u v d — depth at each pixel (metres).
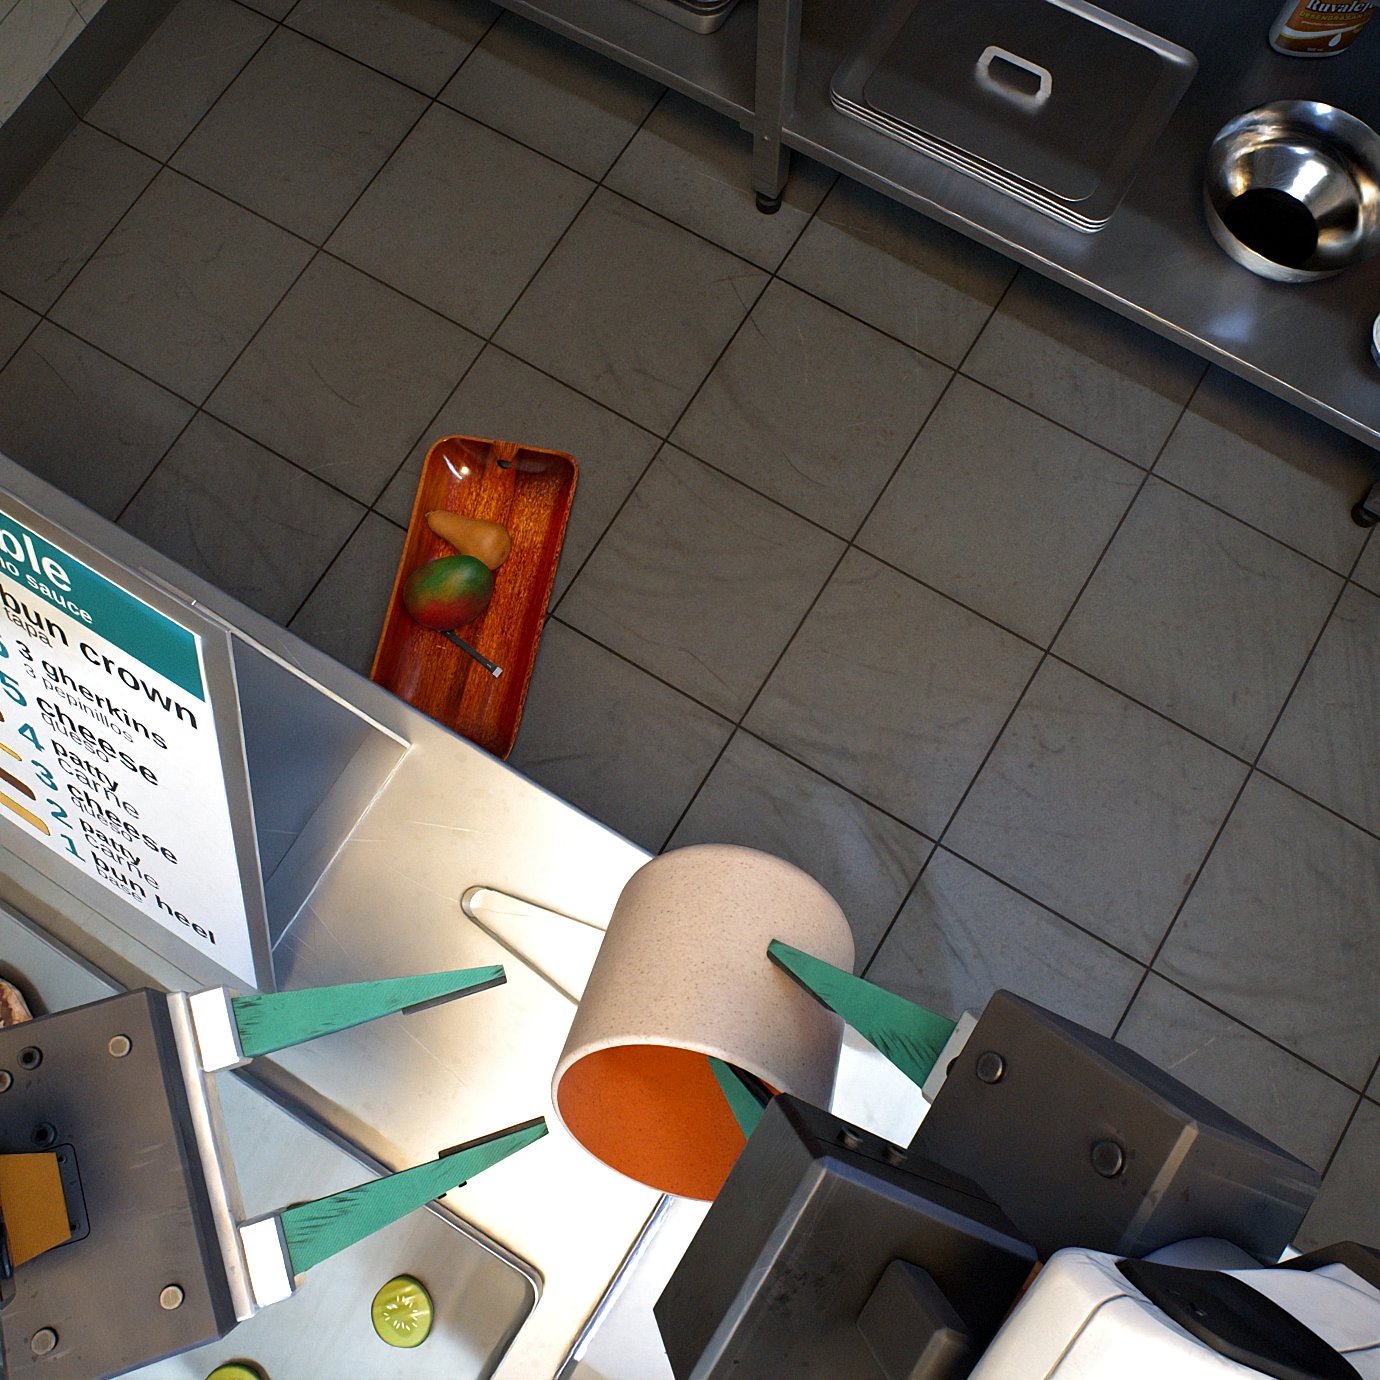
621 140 1.771
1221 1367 0.134
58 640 0.450
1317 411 1.446
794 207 1.736
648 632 1.600
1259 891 1.497
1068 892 1.505
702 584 1.613
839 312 1.696
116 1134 0.313
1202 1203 0.206
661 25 1.581
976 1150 0.230
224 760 0.448
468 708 1.576
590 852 0.640
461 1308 0.590
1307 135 1.451
